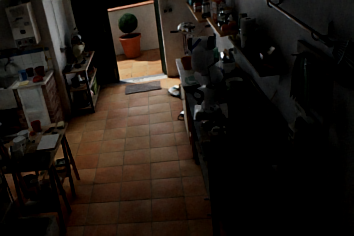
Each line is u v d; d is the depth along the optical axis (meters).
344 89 1.647
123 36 8.075
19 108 5.195
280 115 2.624
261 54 2.532
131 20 7.577
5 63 5.513
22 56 5.417
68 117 5.785
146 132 4.801
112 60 6.659
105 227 3.348
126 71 7.224
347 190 1.745
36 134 3.738
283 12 2.121
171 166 3.989
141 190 3.724
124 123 5.178
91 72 6.262
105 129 5.141
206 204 3.334
